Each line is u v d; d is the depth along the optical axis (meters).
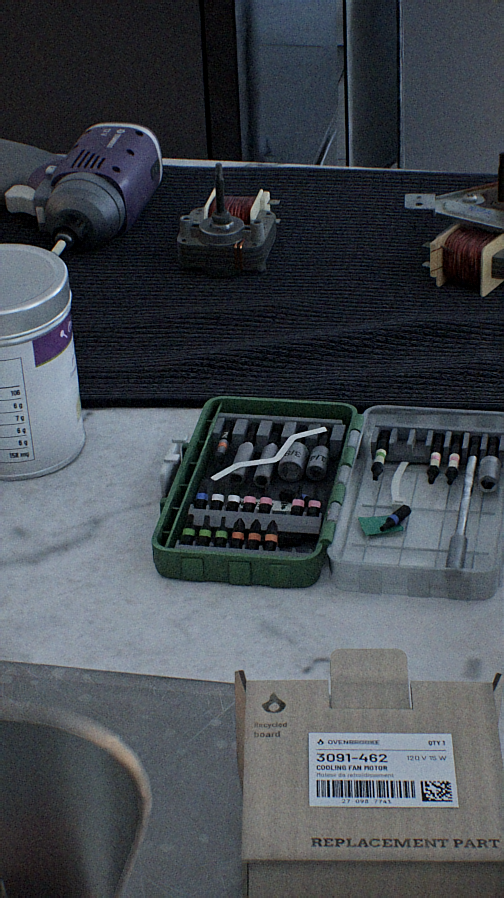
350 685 0.866
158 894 0.880
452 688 0.865
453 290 1.360
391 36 3.065
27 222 1.479
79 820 1.019
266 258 1.387
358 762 0.823
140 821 0.926
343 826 0.791
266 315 1.334
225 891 0.880
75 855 1.034
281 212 1.476
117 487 1.171
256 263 1.375
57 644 1.044
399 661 0.876
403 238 1.431
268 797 0.806
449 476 1.143
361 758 0.825
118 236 1.444
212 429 1.189
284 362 1.279
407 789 0.809
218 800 0.932
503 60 2.790
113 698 1.000
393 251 1.414
